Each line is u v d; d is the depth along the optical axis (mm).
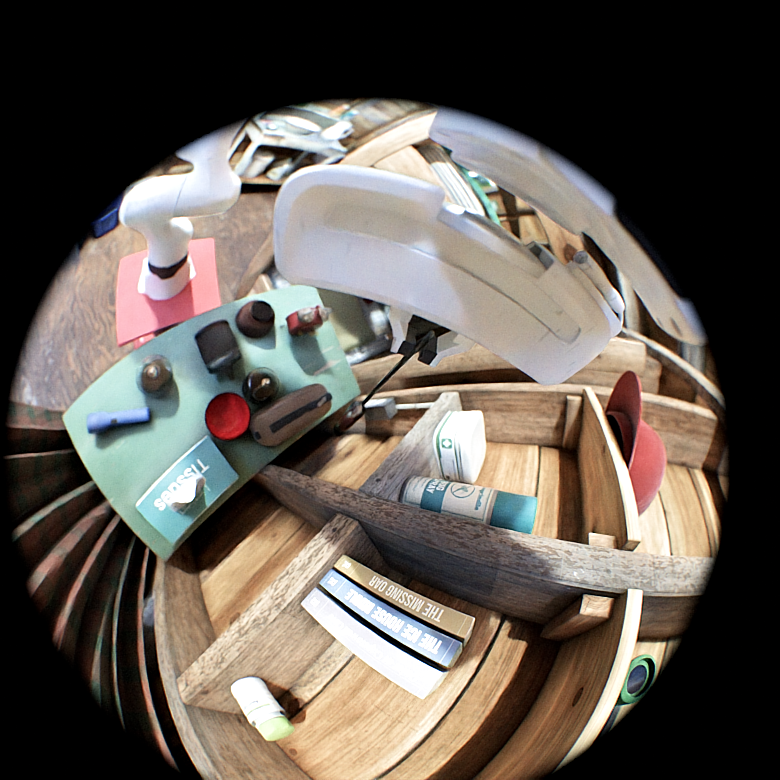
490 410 458
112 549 221
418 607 167
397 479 321
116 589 152
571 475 313
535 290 59
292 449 1034
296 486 397
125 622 132
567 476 317
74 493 136
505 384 418
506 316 80
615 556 86
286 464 909
